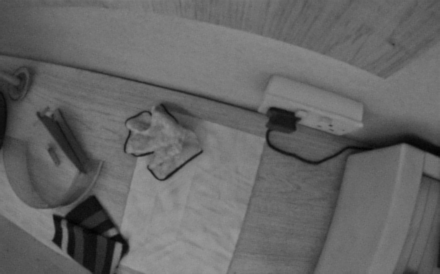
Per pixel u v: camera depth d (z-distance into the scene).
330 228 0.516
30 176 0.551
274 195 0.546
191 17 0.230
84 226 0.529
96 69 0.573
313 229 0.535
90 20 0.321
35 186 0.547
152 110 0.571
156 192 0.546
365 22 0.159
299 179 0.550
